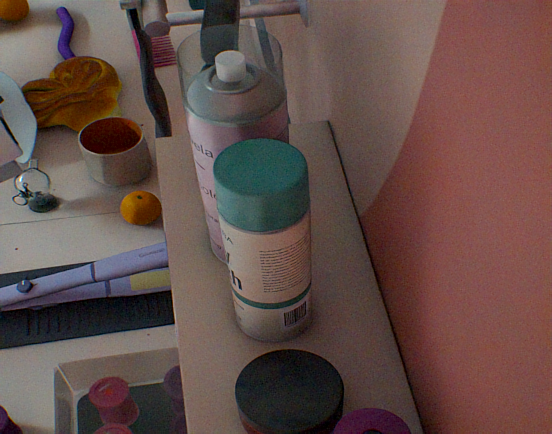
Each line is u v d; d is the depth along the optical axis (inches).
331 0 27.37
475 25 14.10
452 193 17.14
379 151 23.76
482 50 13.96
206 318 26.70
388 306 26.55
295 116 43.94
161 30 32.22
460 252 17.31
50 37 56.05
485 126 14.44
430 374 22.19
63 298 42.08
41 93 50.23
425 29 17.10
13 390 39.75
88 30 56.39
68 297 42.11
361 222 28.90
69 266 44.00
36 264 44.32
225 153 20.50
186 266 28.00
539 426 14.40
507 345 15.32
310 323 26.46
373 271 27.65
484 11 13.58
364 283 27.34
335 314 26.64
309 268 23.70
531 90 12.20
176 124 50.56
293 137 31.60
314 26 31.99
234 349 25.96
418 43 17.79
